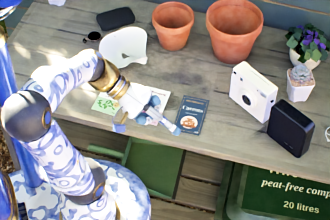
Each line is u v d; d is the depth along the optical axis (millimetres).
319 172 1563
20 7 2209
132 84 1468
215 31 1701
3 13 1059
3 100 1350
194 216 2117
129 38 1855
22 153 1504
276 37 1882
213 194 2174
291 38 1710
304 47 1695
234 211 2019
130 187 1632
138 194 1620
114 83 1436
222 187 2132
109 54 1819
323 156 1595
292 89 1667
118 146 2311
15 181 1640
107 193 1478
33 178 1592
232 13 1812
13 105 1110
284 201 2031
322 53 1704
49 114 1145
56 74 1209
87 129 2362
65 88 1221
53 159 1229
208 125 1664
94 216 1459
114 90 1441
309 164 1579
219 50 1770
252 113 1678
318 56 1690
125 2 1988
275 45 1859
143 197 1618
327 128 1593
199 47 1854
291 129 1536
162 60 1819
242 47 1736
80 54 1424
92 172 1402
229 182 2132
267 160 1589
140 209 1592
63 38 1882
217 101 1717
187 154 2286
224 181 2148
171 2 1826
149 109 1448
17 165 2062
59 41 1874
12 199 1398
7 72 1292
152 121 1504
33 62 1818
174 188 2189
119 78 1449
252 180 2086
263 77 1614
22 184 1634
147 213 1595
